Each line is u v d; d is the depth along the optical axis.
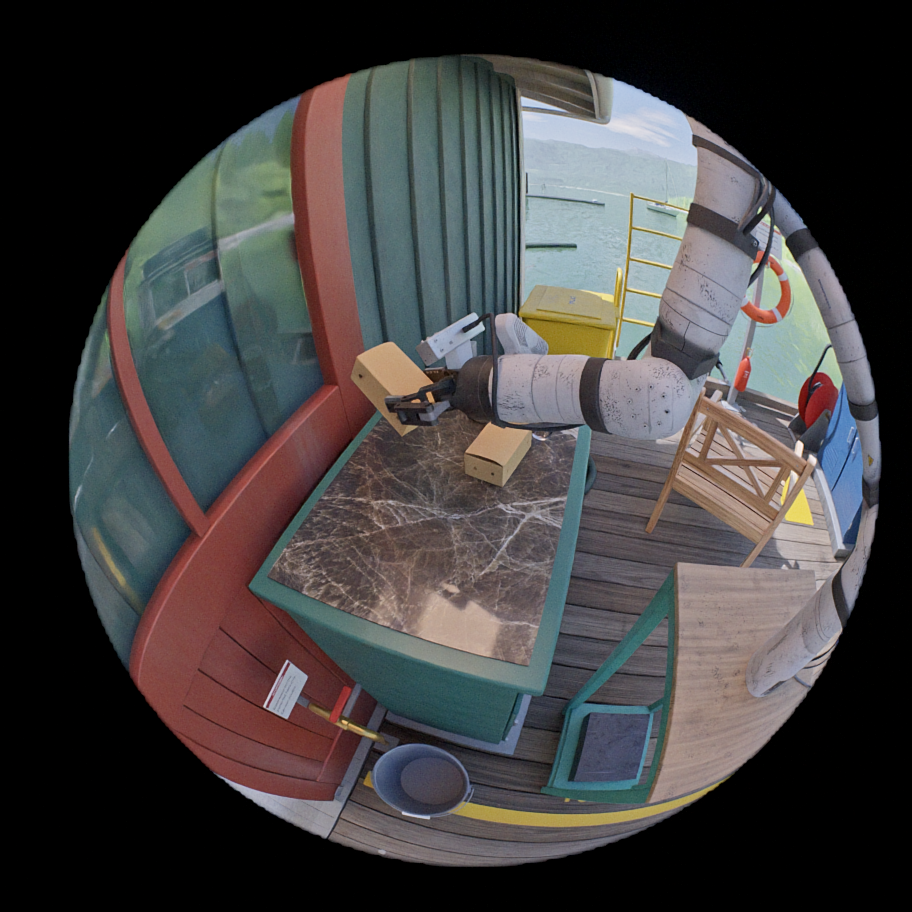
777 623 0.389
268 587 0.496
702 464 1.399
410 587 0.503
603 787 0.811
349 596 0.490
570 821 0.782
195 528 0.453
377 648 0.440
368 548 0.552
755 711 0.288
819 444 2.159
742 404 2.717
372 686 0.803
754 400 2.645
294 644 0.733
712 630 0.413
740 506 1.386
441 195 1.145
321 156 0.474
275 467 0.622
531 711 1.209
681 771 0.259
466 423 0.773
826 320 0.172
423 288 1.182
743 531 1.344
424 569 0.525
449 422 0.777
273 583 0.502
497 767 1.032
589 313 1.961
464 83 0.898
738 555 1.644
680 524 1.841
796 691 0.265
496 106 1.367
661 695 1.180
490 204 1.698
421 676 0.552
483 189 1.492
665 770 0.270
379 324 1.013
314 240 0.567
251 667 0.580
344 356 0.766
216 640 0.491
